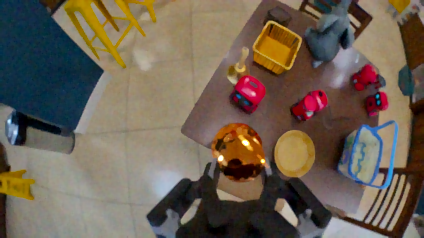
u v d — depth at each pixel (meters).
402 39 1.887
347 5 0.417
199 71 1.394
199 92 1.343
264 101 0.540
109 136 1.220
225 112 0.526
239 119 0.521
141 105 1.301
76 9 0.705
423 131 1.007
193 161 1.199
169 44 1.467
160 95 1.328
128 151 1.197
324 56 0.541
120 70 1.386
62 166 1.109
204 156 1.212
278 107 0.536
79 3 0.684
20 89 0.473
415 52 1.372
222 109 0.528
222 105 0.532
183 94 1.335
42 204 0.946
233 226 0.093
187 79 1.371
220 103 0.533
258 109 0.532
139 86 1.346
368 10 1.961
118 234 0.993
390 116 1.353
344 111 0.541
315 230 0.082
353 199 0.446
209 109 0.527
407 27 1.637
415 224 0.791
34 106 0.620
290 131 0.489
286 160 0.486
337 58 0.609
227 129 0.220
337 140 0.509
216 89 0.546
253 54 0.588
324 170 0.480
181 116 1.287
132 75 1.373
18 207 0.818
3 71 0.307
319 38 0.518
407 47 1.647
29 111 0.581
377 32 1.780
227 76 0.558
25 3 0.286
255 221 0.087
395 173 0.542
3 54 0.274
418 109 1.246
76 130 1.100
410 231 0.821
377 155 0.392
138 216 1.059
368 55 1.582
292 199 0.129
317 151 0.498
